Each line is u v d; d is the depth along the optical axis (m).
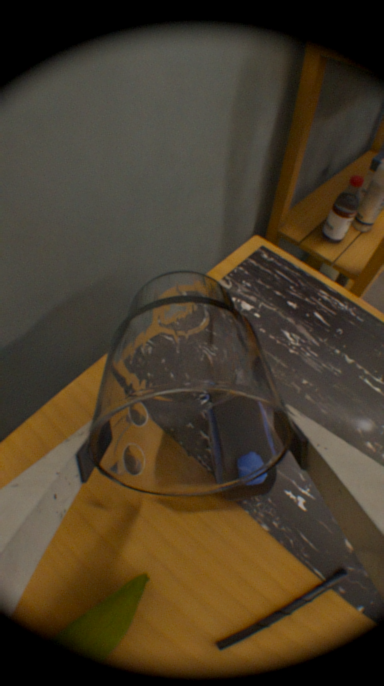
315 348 0.273
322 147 0.830
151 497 0.211
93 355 0.631
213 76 0.396
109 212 0.432
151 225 0.518
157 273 0.623
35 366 0.514
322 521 0.201
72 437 0.107
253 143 0.579
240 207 0.707
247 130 0.538
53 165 0.323
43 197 0.339
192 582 0.183
